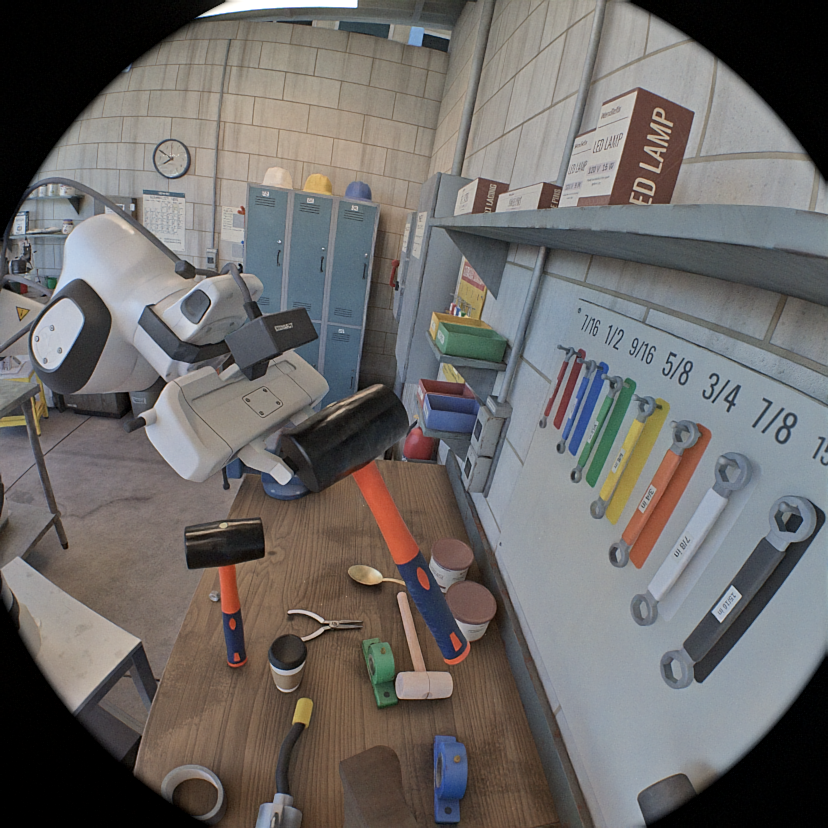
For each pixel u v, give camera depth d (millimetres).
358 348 3088
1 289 371
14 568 824
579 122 757
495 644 854
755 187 388
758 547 323
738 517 377
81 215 2727
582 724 561
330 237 2715
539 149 987
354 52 2560
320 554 999
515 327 1042
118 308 333
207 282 312
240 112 2629
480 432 1036
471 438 1104
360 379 3675
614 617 538
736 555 372
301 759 580
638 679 472
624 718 481
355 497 1234
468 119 1629
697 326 471
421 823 523
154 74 2382
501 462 1038
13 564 832
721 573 386
